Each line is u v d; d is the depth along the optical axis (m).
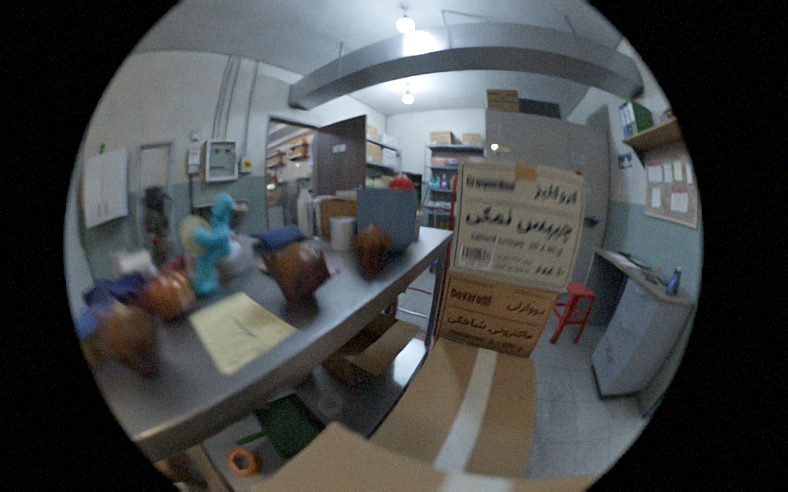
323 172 2.748
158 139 0.795
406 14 0.923
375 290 0.317
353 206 0.580
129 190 0.648
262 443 0.346
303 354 0.184
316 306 0.263
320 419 0.517
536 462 0.272
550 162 1.511
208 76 0.960
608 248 1.193
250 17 0.584
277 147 6.542
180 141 1.035
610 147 0.966
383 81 1.659
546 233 0.309
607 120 0.855
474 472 0.125
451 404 0.271
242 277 0.326
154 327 0.086
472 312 0.433
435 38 0.975
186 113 0.964
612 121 0.764
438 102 3.072
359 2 0.751
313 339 0.198
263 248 0.503
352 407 0.592
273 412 0.494
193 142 1.174
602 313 0.991
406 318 1.544
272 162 6.336
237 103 1.439
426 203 4.120
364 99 3.123
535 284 0.341
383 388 0.695
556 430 0.386
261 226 2.187
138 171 0.678
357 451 0.087
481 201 0.370
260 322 0.210
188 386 0.086
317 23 0.984
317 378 0.718
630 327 0.379
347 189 2.582
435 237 0.687
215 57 0.881
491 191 0.354
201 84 0.943
